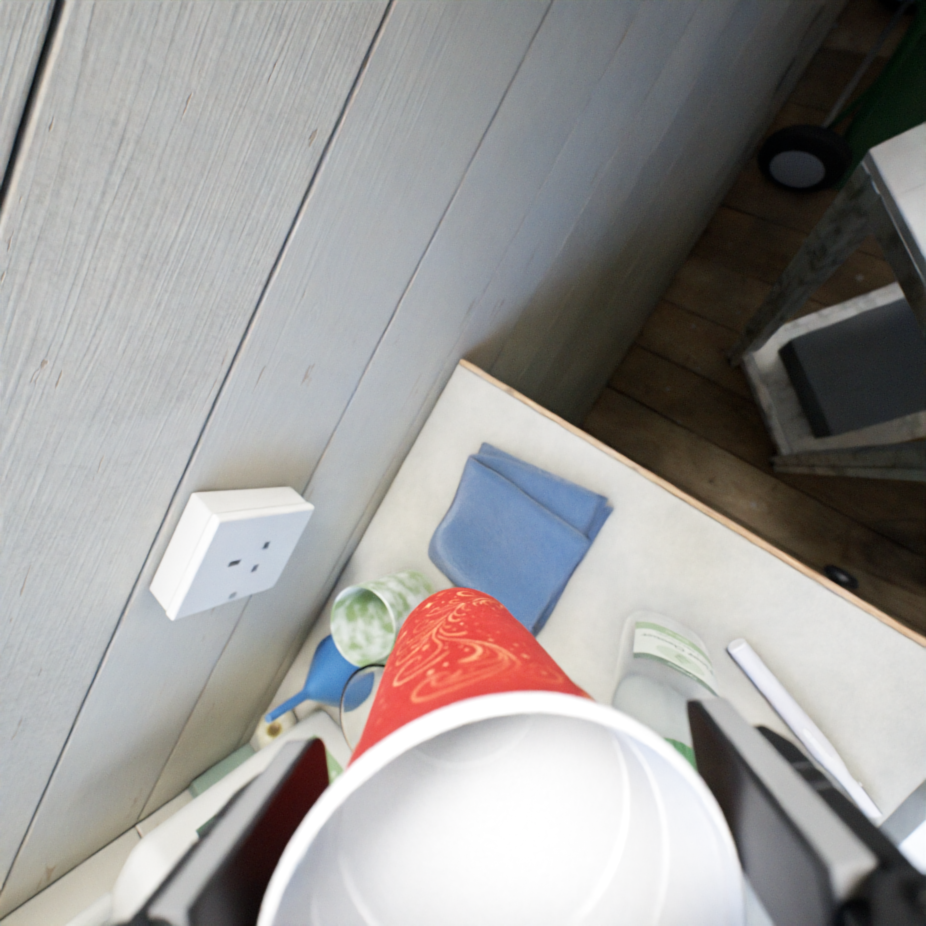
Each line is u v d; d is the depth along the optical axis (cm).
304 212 24.2
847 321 84.9
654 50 45.0
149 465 25.0
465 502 44.3
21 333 17.4
